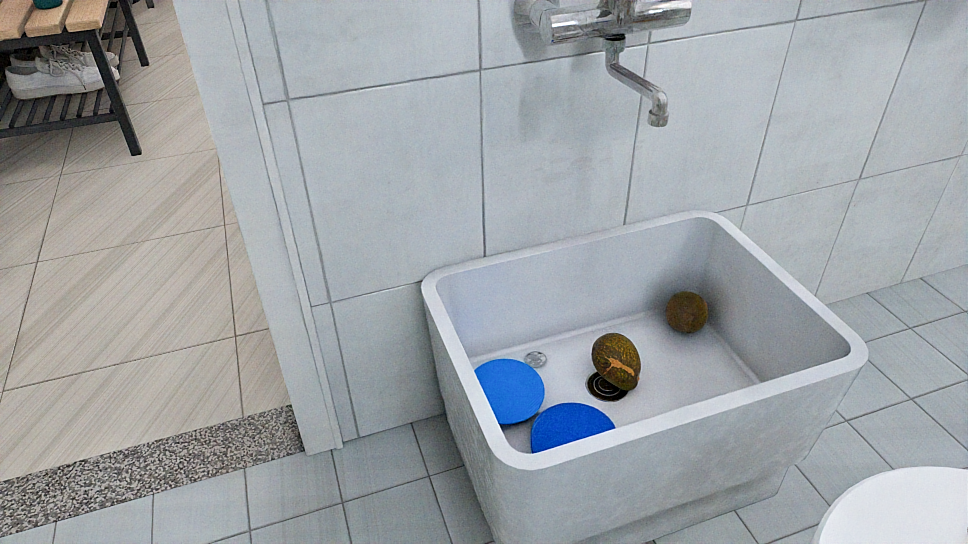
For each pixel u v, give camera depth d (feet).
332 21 2.637
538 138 3.277
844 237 4.569
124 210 6.166
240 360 4.664
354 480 3.898
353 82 2.808
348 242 3.266
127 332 4.903
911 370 4.468
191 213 6.104
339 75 2.772
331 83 2.780
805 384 2.848
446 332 3.134
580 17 2.630
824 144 3.969
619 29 2.703
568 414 3.247
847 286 4.929
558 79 3.123
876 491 2.114
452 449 4.052
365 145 2.995
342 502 3.796
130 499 3.830
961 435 4.057
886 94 3.897
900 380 4.403
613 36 2.752
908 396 4.306
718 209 3.995
